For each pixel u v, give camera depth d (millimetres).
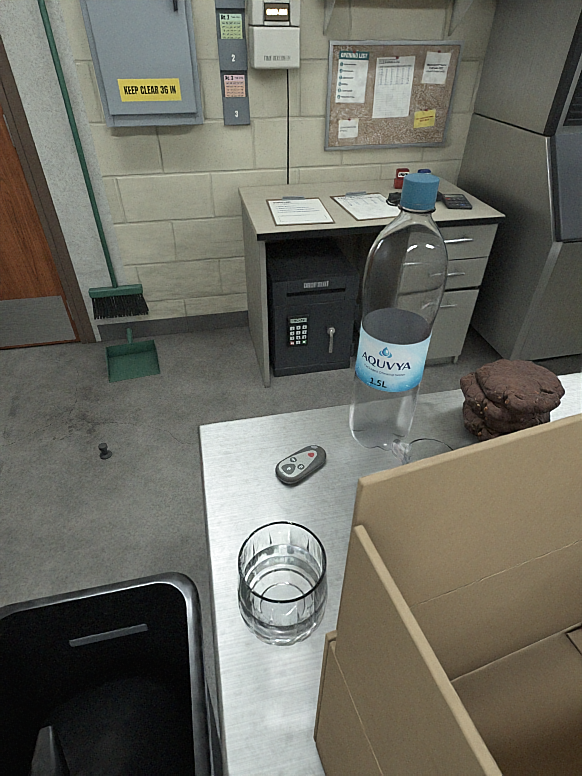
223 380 2195
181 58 1677
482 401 615
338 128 2036
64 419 1976
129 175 1991
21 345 2375
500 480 202
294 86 1914
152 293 2346
